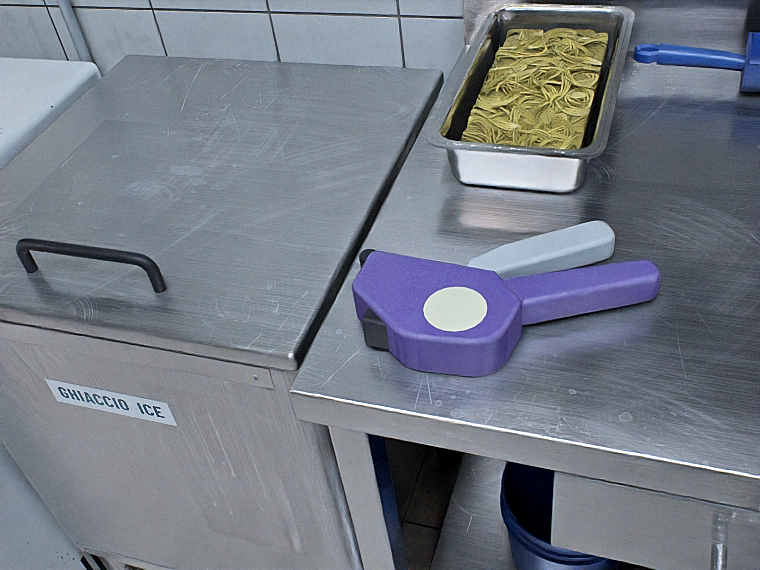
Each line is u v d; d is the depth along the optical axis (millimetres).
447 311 657
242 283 818
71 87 1182
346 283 763
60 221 937
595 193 819
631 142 877
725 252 734
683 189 807
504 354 653
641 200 802
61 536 1291
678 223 770
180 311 798
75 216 941
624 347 665
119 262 809
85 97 1159
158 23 1267
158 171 991
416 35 1141
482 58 951
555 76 912
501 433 621
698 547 643
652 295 682
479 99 907
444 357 649
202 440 899
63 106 1168
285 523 972
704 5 960
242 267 837
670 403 619
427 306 664
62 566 1303
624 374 644
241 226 889
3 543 1169
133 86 1166
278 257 842
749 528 606
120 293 829
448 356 647
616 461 599
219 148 1014
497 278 679
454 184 859
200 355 787
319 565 1021
